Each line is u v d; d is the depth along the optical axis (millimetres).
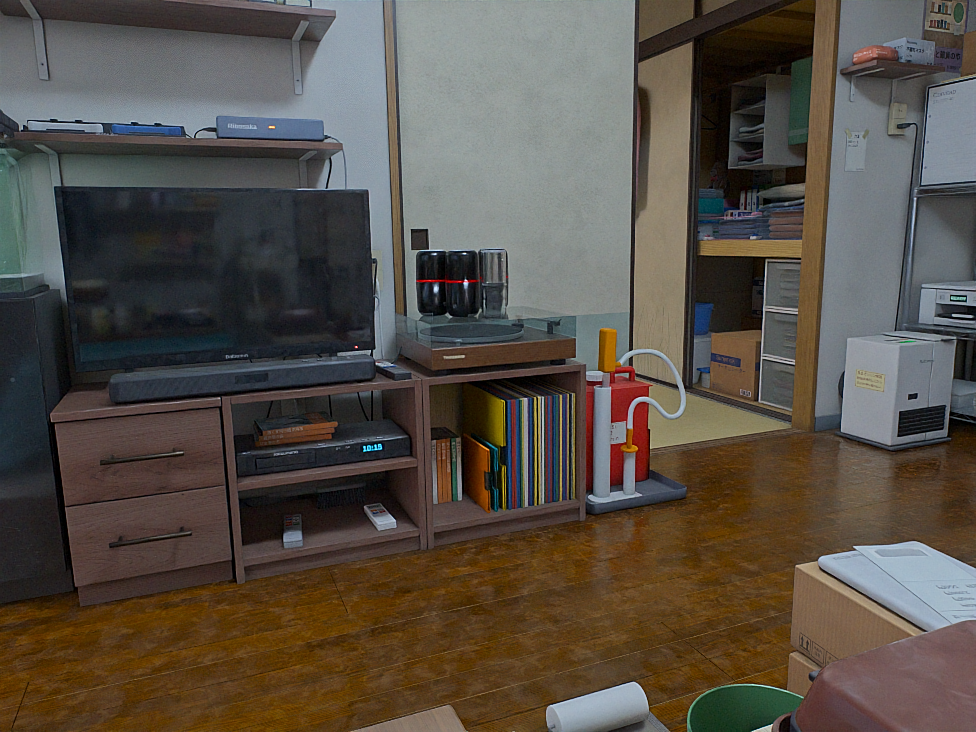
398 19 2115
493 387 2139
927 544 1884
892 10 2791
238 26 1866
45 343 1633
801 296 2938
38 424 1583
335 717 1242
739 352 3552
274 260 1844
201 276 1782
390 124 2125
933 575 911
